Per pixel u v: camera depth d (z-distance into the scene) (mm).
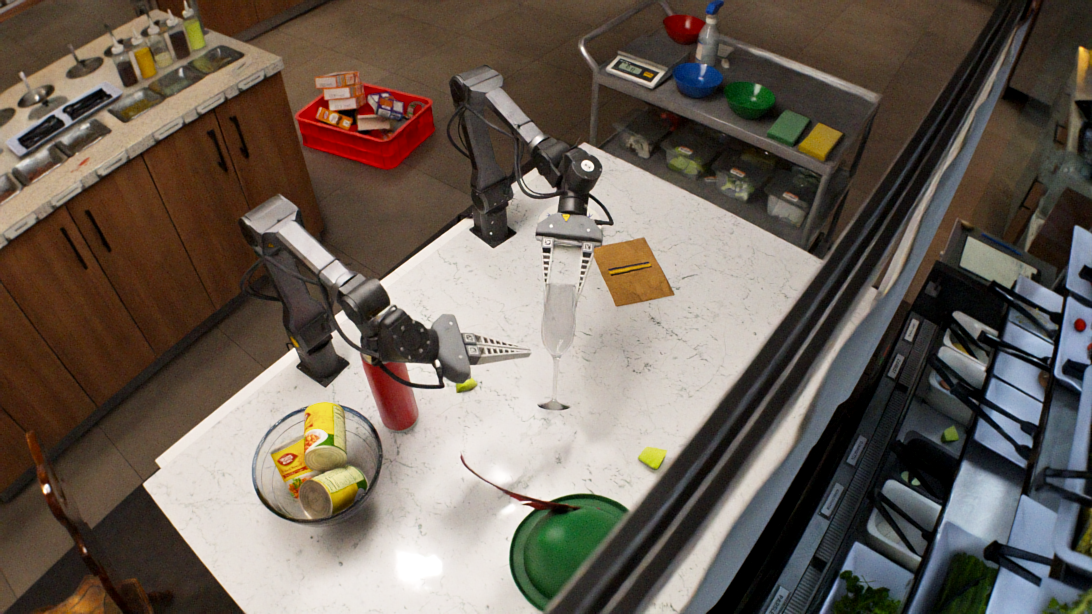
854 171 2328
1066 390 1163
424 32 4161
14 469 1946
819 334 473
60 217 1762
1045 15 3356
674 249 1666
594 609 357
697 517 383
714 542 1180
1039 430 1107
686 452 412
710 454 421
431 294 1563
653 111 2597
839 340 1483
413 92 3662
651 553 371
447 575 1139
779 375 460
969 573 1103
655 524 390
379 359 998
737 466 405
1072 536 661
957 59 4181
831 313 486
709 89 1992
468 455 1295
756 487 1250
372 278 1013
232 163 2235
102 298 2012
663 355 1454
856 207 3057
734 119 1983
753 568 1957
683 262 1637
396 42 4076
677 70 2066
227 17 3927
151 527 1998
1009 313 1583
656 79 2074
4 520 1968
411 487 1248
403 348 964
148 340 2250
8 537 1928
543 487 1253
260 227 1062
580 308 1538
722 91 2090
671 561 366
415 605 1102
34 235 1711
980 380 1713
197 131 2044
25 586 1824
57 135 1908
